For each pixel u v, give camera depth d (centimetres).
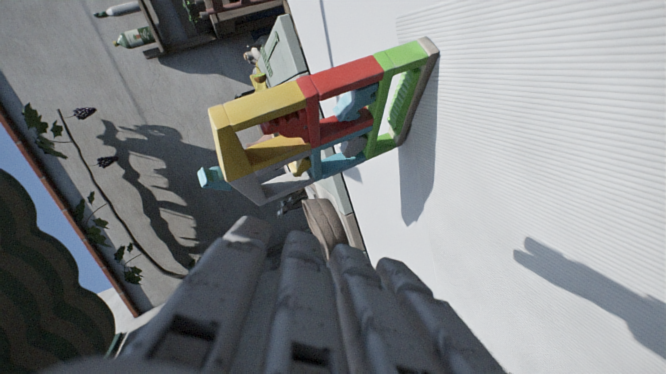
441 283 41.6
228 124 20.6
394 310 7.7
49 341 165.2
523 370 30.7
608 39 13.7
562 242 20.3
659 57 12.3
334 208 95.7
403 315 7.6
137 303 244.5
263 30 225.5
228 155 23.2
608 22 13.4
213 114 20.9
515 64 18.5
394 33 29.9
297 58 72.5
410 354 6.1
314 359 5.4
